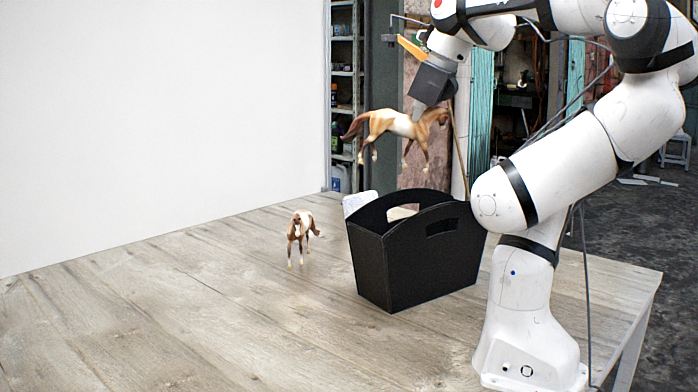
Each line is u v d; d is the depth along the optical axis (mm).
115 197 1487
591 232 4044
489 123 4075
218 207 1777
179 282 1293
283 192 1983
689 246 3668
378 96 3423
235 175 1805
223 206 1791
